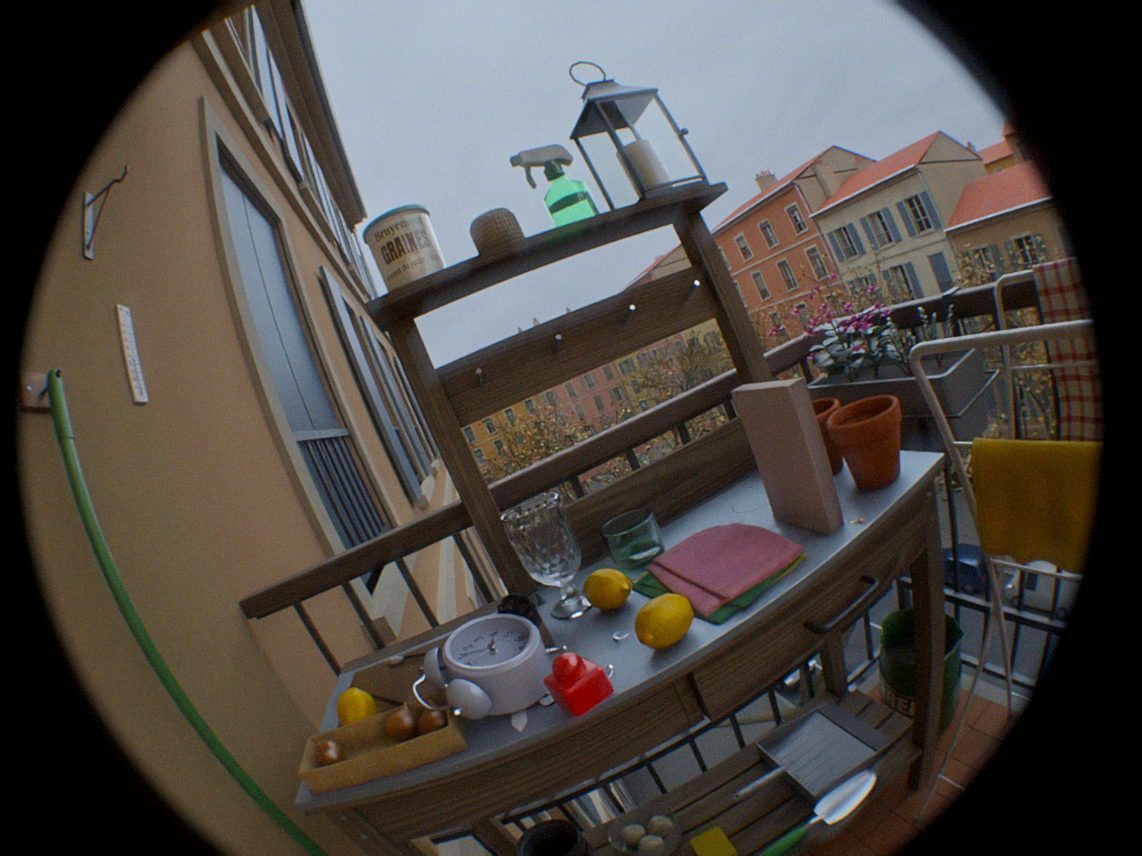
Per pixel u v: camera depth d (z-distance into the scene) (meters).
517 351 0.777
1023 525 0.335
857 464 0.561
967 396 0.579
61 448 0.344
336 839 0.533
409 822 0.406
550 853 0.725
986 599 0.732
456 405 0.758
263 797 0.401
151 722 0.337
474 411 0.764
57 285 0.397
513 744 0.406
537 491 0.859
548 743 0.414
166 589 0.528
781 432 0.550
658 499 0.828
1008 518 0.364
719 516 0.744
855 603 0.465
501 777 0.429
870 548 0.509
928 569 0.554
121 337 0.597
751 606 0.471
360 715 0.478
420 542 0.805
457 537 0.834
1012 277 0.464
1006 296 0.510
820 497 0.517
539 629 0.625
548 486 0.863
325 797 0.365
